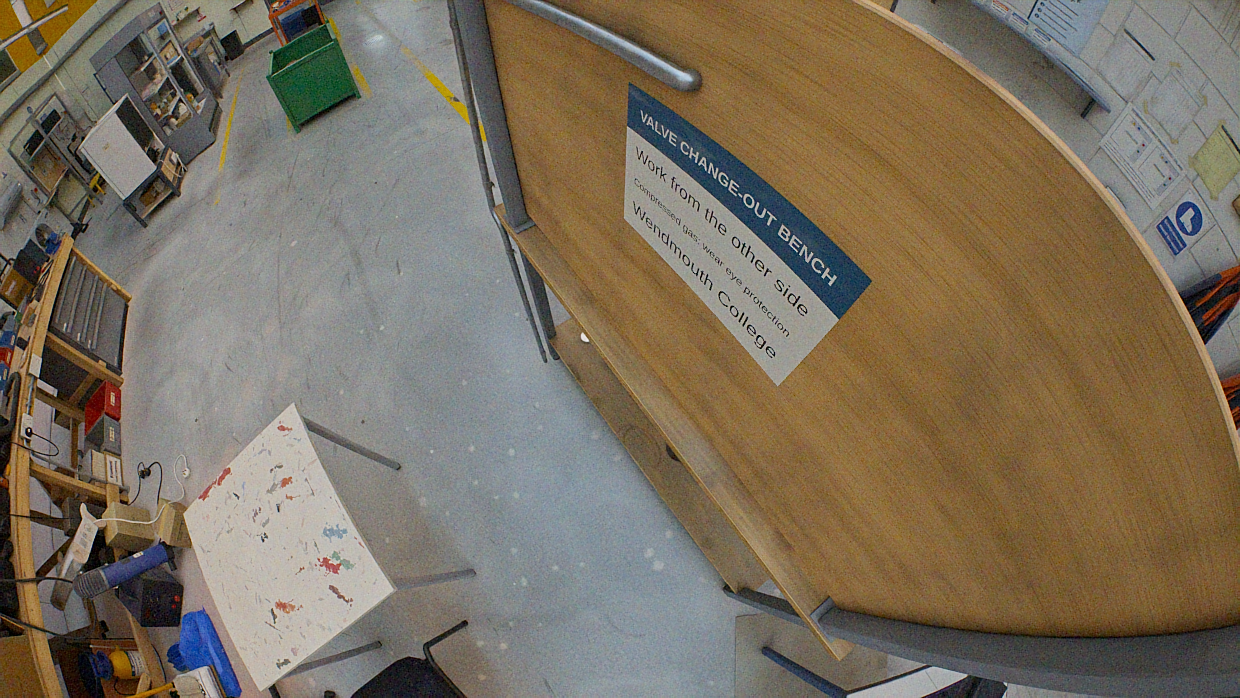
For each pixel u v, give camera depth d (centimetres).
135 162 195.3
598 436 169.4
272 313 194.9
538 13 37.6
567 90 47.8
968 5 107.0
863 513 41.8
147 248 230.2
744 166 31.6
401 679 88.2
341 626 74.2
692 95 31.3
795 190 28.5
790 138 25.9
